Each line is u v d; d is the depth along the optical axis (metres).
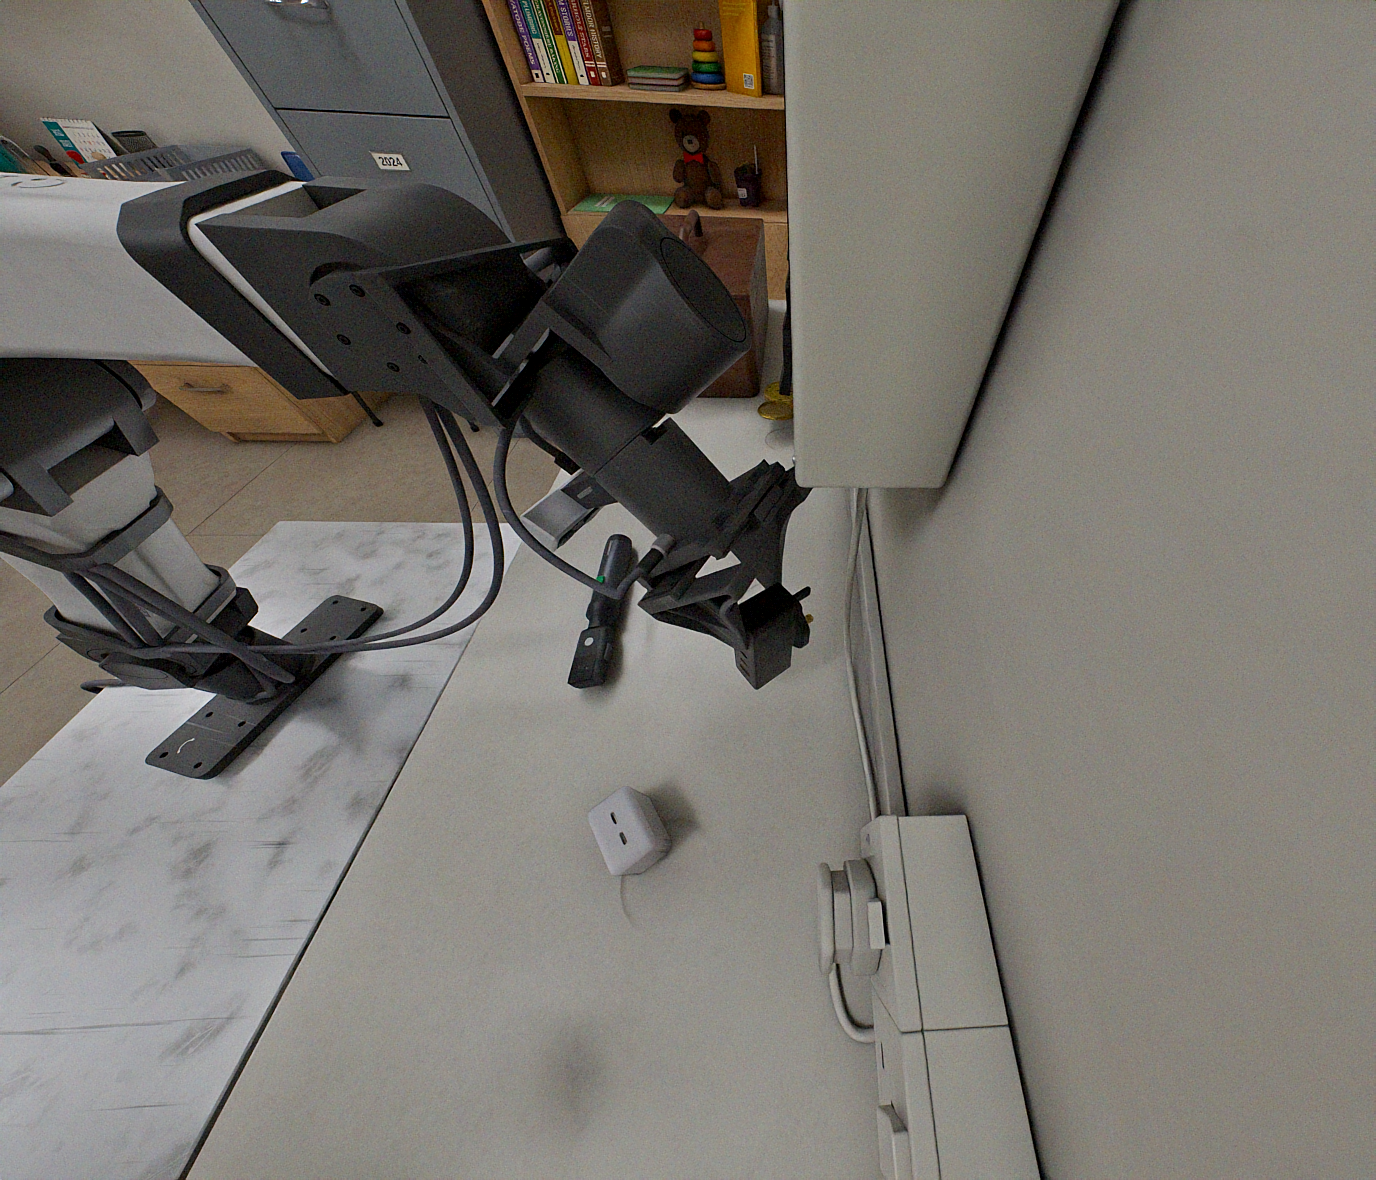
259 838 0.369
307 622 0.485
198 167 1.360
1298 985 0.069
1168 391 0.093
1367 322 0.060
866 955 0.192
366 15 0.928
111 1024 0.301
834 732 0.399
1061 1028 0.132
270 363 0.164
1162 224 0.094
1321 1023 0.066
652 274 0.162
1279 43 0.071
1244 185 0.077
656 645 0.445
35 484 0.208
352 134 1.074
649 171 1.585
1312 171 0.066
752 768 0.377
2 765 1.005
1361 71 0.060
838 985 0.291
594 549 0.520
